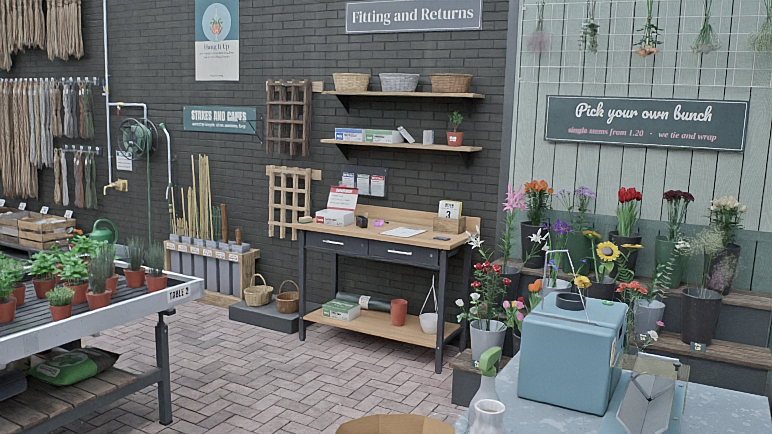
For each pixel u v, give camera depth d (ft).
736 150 11.745
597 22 12.745
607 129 12.823
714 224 11.904
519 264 13.728
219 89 17.731
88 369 10.050
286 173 16.577
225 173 18.054
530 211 13.971
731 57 11.680
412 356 14.643
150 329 15.766
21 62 21.990
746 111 11.571
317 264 16.949
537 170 13.778
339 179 16.239
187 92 18.328
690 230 12.454
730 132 11.751
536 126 13.652
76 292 10.164
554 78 13.324
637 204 12.877
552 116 13.318
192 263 18.349
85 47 20.218
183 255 18.406
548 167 13.654
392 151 15.400
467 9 13.985
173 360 13.911
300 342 15.288
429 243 13.189
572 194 13.487
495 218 14.388
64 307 9.241
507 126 13.944
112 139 20.174
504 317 12.563
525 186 13.318
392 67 15.083
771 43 11.332
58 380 9.608
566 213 13.597
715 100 11.797
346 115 15.874
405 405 12.188
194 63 18.046
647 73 12.433
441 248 13.074
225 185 18.117
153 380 10.686
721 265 11.540
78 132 20.955
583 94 13.084
